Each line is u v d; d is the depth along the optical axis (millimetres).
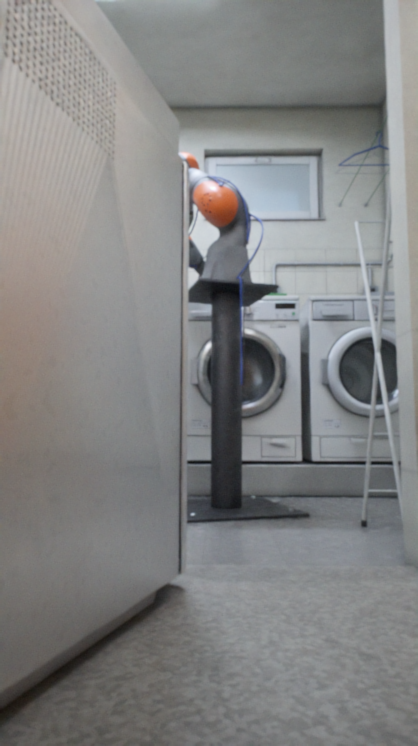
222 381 1977
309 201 3343
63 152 648
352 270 3220
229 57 2908
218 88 3171
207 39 2775
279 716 546
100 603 693
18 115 571
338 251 3235
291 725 529
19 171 569
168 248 946
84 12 731
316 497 2360
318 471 2391
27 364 571
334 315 2506
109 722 534
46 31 624
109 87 762
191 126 3351
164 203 936
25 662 552
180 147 3338
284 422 2458
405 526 1198
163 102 982
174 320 961
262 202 3349
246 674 640
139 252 836
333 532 1542
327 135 3325
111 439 734
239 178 3369
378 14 2605
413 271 1177
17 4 577
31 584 565
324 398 2466
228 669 653
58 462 617
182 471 977
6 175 550
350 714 550
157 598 929
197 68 2997
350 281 3213
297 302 2514
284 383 2391
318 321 2507
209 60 2932
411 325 1164
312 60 2929
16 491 547
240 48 2839
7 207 549
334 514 1877
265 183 3362
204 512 1838
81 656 689
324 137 3324
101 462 707
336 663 671
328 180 3293
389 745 496
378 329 1479
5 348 539
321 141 3322
